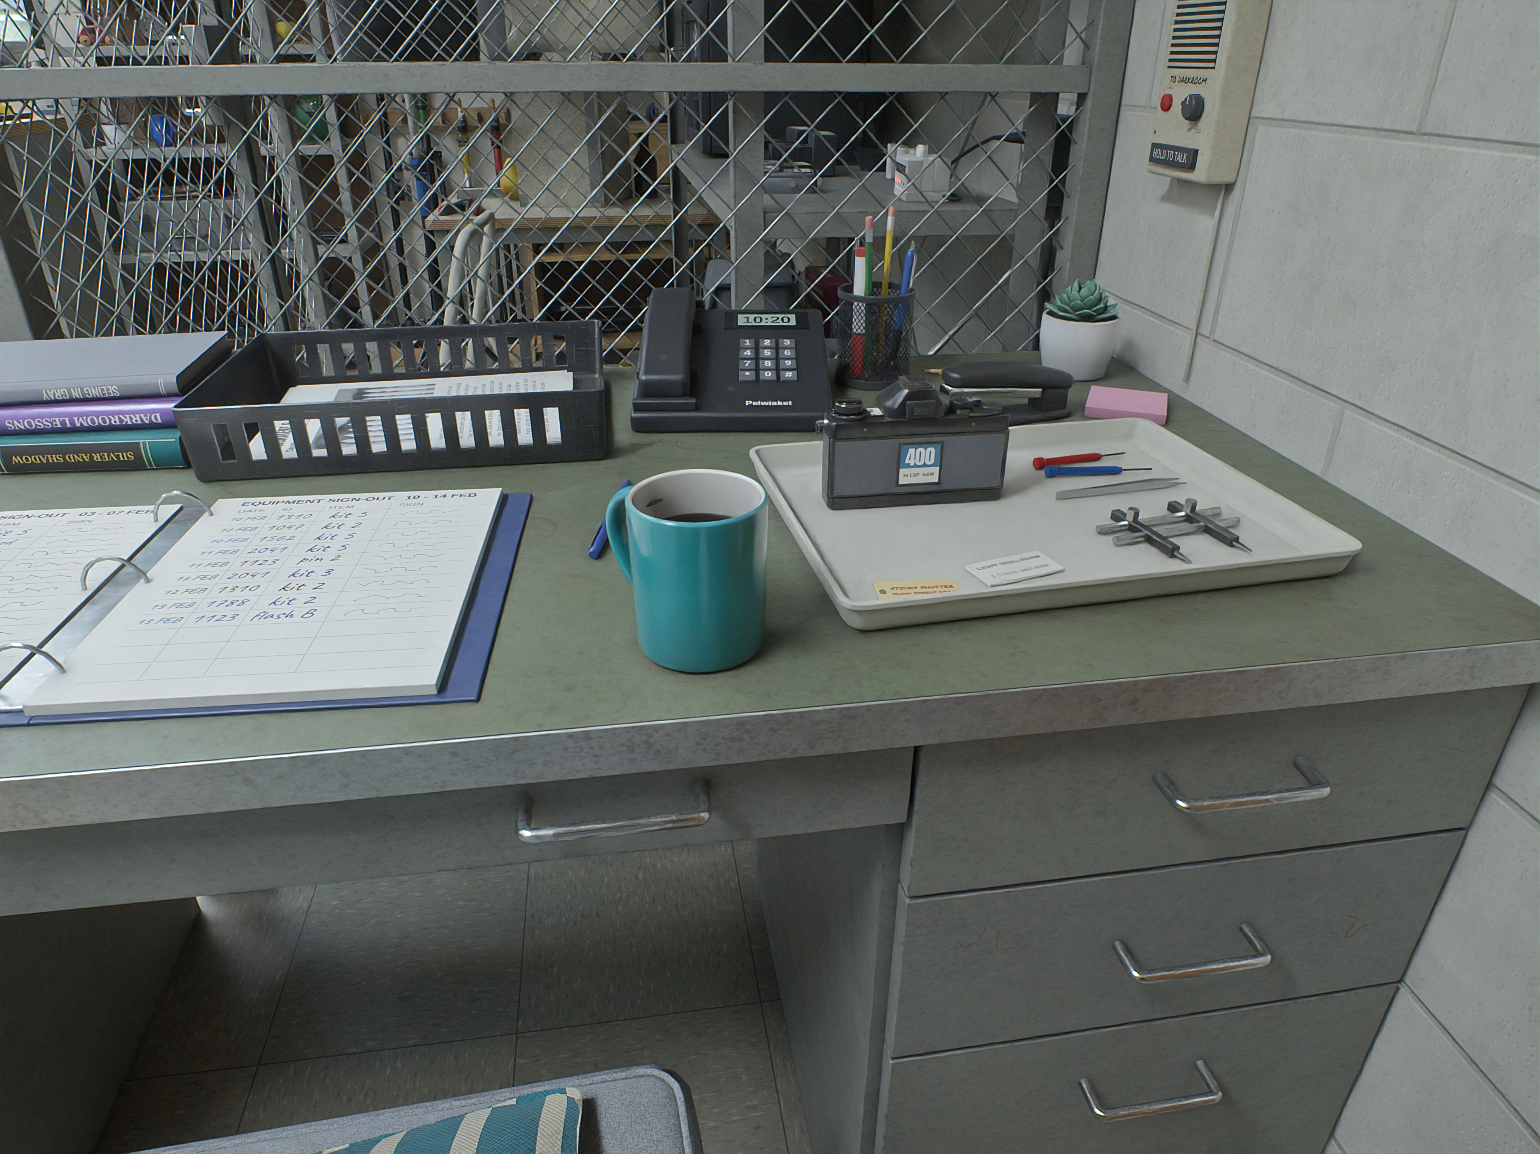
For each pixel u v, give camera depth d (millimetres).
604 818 577
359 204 3806
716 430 926
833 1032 895
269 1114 1119
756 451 820
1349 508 780
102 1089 1103
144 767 489
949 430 746
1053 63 1134
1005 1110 779
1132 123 1103
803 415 921
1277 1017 780
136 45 3450
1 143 981
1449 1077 749
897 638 602
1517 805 675
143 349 925
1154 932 705
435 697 539
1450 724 654
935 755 594
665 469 846
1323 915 728
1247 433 943
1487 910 705
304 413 800
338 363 1025
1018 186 1313
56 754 497
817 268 2190
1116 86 1111
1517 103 635
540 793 561
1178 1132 836
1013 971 700
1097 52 1091
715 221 2318
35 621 601
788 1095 1146
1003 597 612
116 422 835
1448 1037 748
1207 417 977
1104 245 1187
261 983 1279
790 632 607
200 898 1408
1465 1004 730
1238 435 930
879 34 2040
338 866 563
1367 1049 824
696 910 1397
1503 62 642
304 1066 1174
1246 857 687
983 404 755
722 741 537
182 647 570
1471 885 718
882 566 680
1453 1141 748
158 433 835
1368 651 590
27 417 823
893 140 2000
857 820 609
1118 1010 742
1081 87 1110
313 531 710
